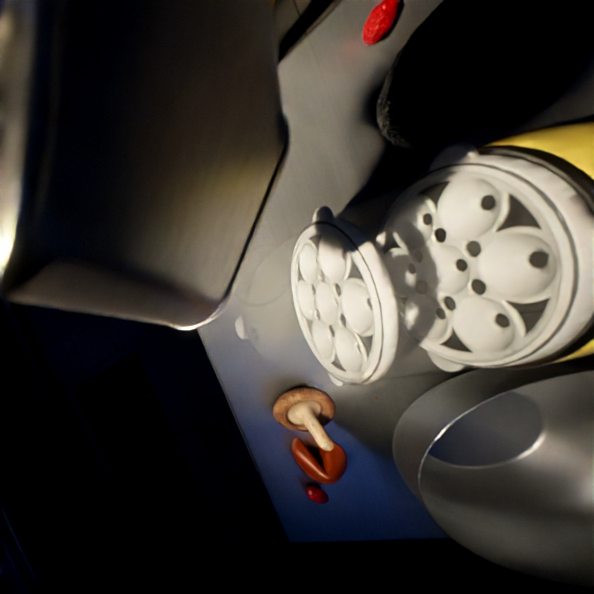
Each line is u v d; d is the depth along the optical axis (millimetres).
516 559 223
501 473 252
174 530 1522
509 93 181
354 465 318
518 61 181
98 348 1436
